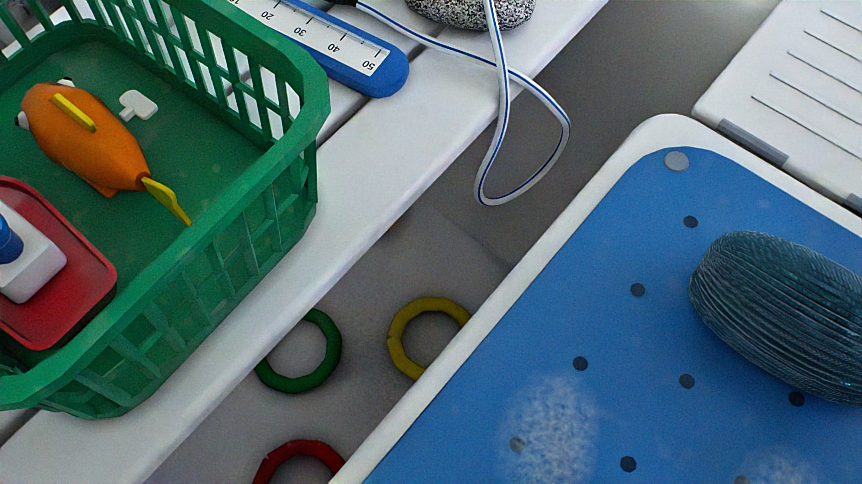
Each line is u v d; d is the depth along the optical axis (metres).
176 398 0.386
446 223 0.902
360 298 0.862
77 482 0.368
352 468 0.394
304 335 0.844
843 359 0.361
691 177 0.464
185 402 0.385
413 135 0.455
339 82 0.472
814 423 0.396
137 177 0.403
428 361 0.827
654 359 0.413
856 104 0.489
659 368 0.411
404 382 0.817
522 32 0.489
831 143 0.476
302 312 0.414
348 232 0.427
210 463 0.783
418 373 0.805
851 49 0.509
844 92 0.493
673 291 0.431
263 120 0.420
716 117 0.487
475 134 0.465
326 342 0.839
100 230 0.426
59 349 0.395
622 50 0.633
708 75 0.595
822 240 0.443
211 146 0.450
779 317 0.372
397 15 0.497
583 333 0.421
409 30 0.480
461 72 0.475
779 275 0.372
